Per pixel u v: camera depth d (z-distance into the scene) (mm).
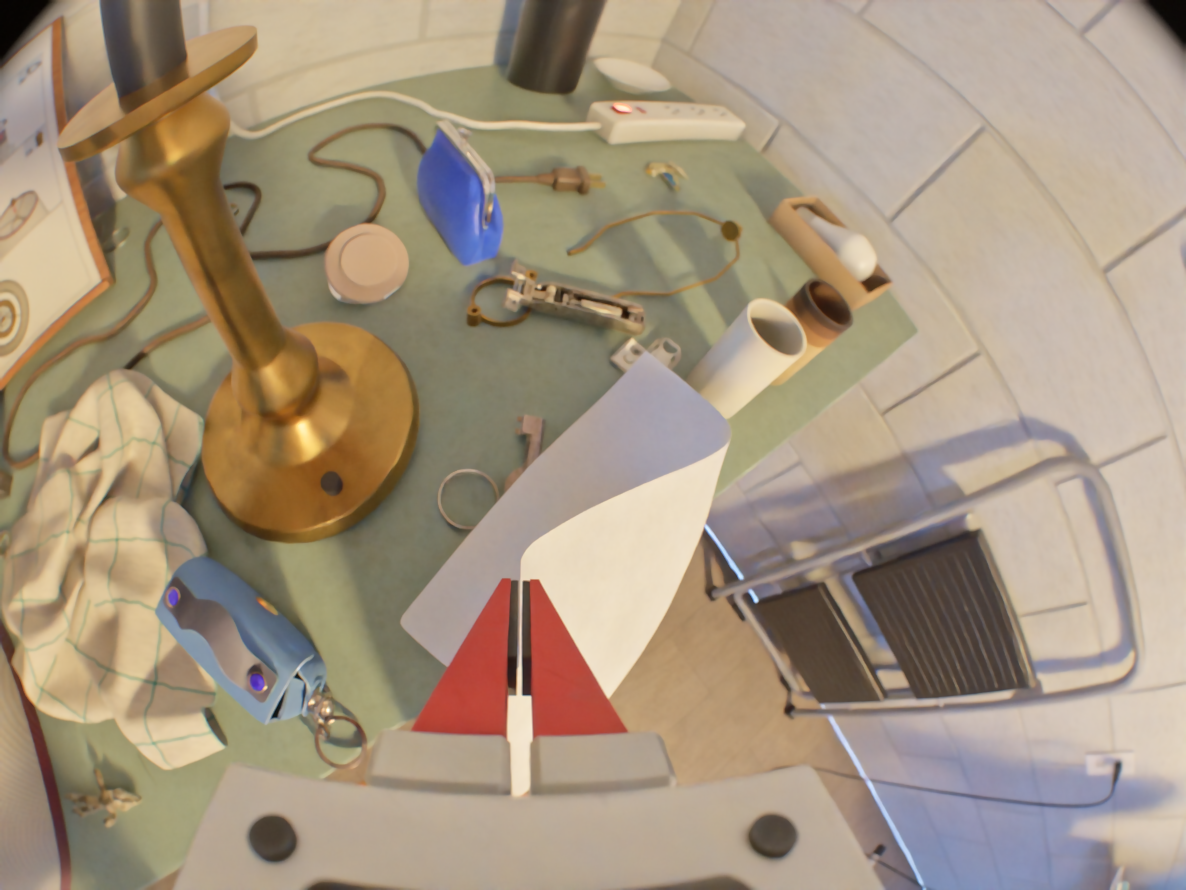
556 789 58
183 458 198
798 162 472
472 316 268
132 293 205
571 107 389
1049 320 323
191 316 221
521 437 268
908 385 545
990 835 722
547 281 305
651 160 390
